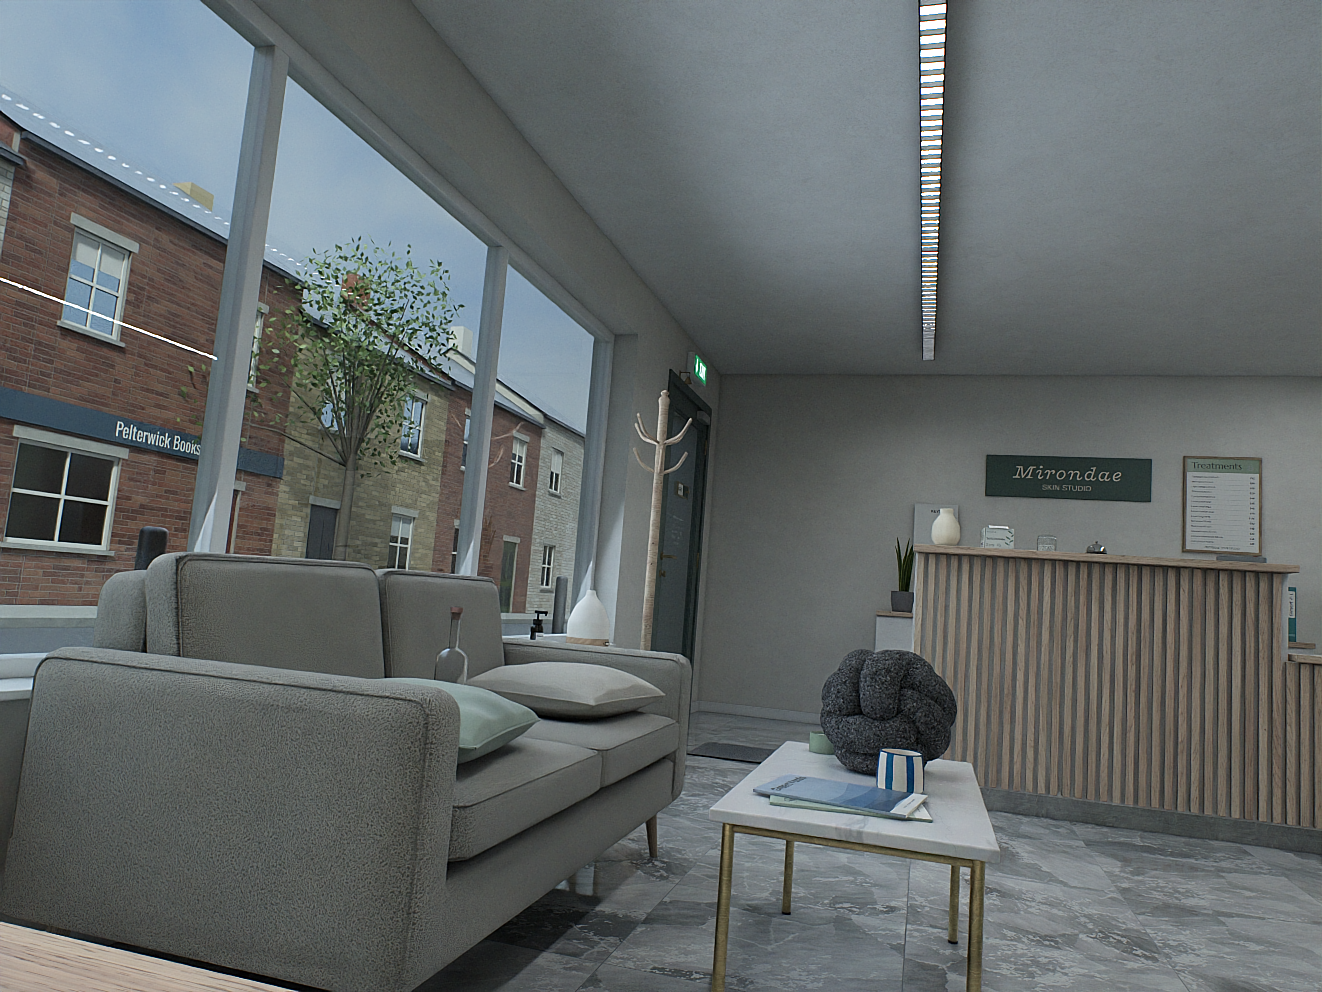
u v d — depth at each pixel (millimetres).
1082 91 2892
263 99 2341
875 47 2750
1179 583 3683
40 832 1503
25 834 1513
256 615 1806
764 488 6595
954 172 3476
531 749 1892
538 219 3617
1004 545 3888
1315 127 2990
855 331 5521
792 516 6512
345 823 1345
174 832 1424
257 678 1444
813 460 6521
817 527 6452
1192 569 3678
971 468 6211
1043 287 4575
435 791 1346
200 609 1678
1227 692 3593
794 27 2685
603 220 4175
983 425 6225
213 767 1425
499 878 1607
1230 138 3095
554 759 1843
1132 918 2494
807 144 3353
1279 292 4402
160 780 1444
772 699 6387
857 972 1968
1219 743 3559
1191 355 5479
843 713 1998
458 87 2984
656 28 2741
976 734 3829
